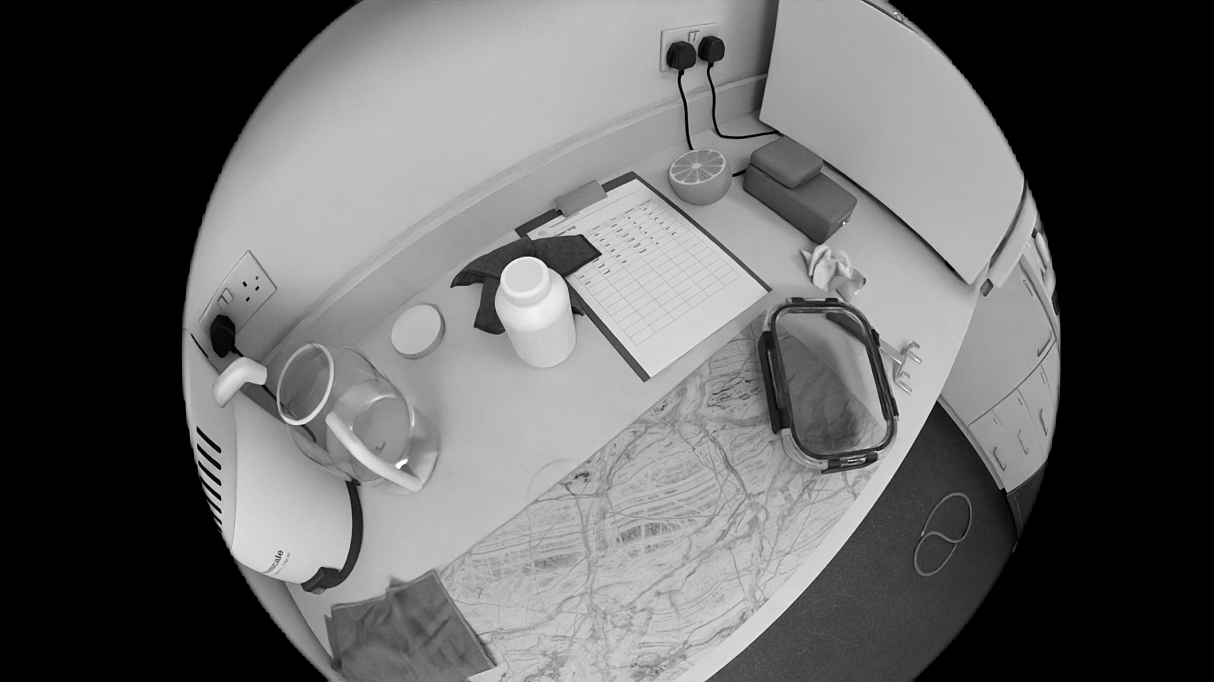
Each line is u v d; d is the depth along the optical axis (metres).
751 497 0.440
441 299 0.573
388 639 0.333
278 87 0.202
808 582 0.390
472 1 0.319
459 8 0.317
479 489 0.449
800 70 0.586
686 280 0.577
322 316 0.466
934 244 0.588
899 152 0.539
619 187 0.671
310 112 0.285
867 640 0.994
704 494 0.444
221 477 0.179
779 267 0.594
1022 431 0.928
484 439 0.477
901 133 0.509
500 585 0.395
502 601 0.386
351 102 0.323
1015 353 0.885
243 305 0.358
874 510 1.238
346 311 0.496
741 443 0.470
